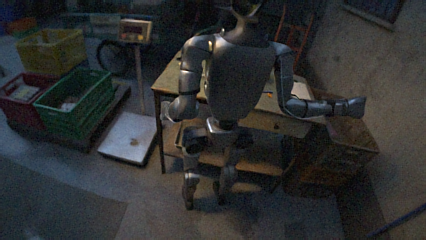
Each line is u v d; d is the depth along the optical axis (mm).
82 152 1391
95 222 1046
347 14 1634
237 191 1412
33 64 1358
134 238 1041
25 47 1337
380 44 1166
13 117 1282
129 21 1105
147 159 1486
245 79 569
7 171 1091
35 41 1435
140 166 1413
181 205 1264
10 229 826
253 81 582
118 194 1227
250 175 1535
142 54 2819
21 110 1185
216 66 526
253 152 1417
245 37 492
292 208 1361
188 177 1004
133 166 1415
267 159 1388
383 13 1075
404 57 932
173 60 1104
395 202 861
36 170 1183
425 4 724
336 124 1510
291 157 1508
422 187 707
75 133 1266
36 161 1236
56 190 1120
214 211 1271
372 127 1202
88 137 1372
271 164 1359
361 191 1183
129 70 2418
